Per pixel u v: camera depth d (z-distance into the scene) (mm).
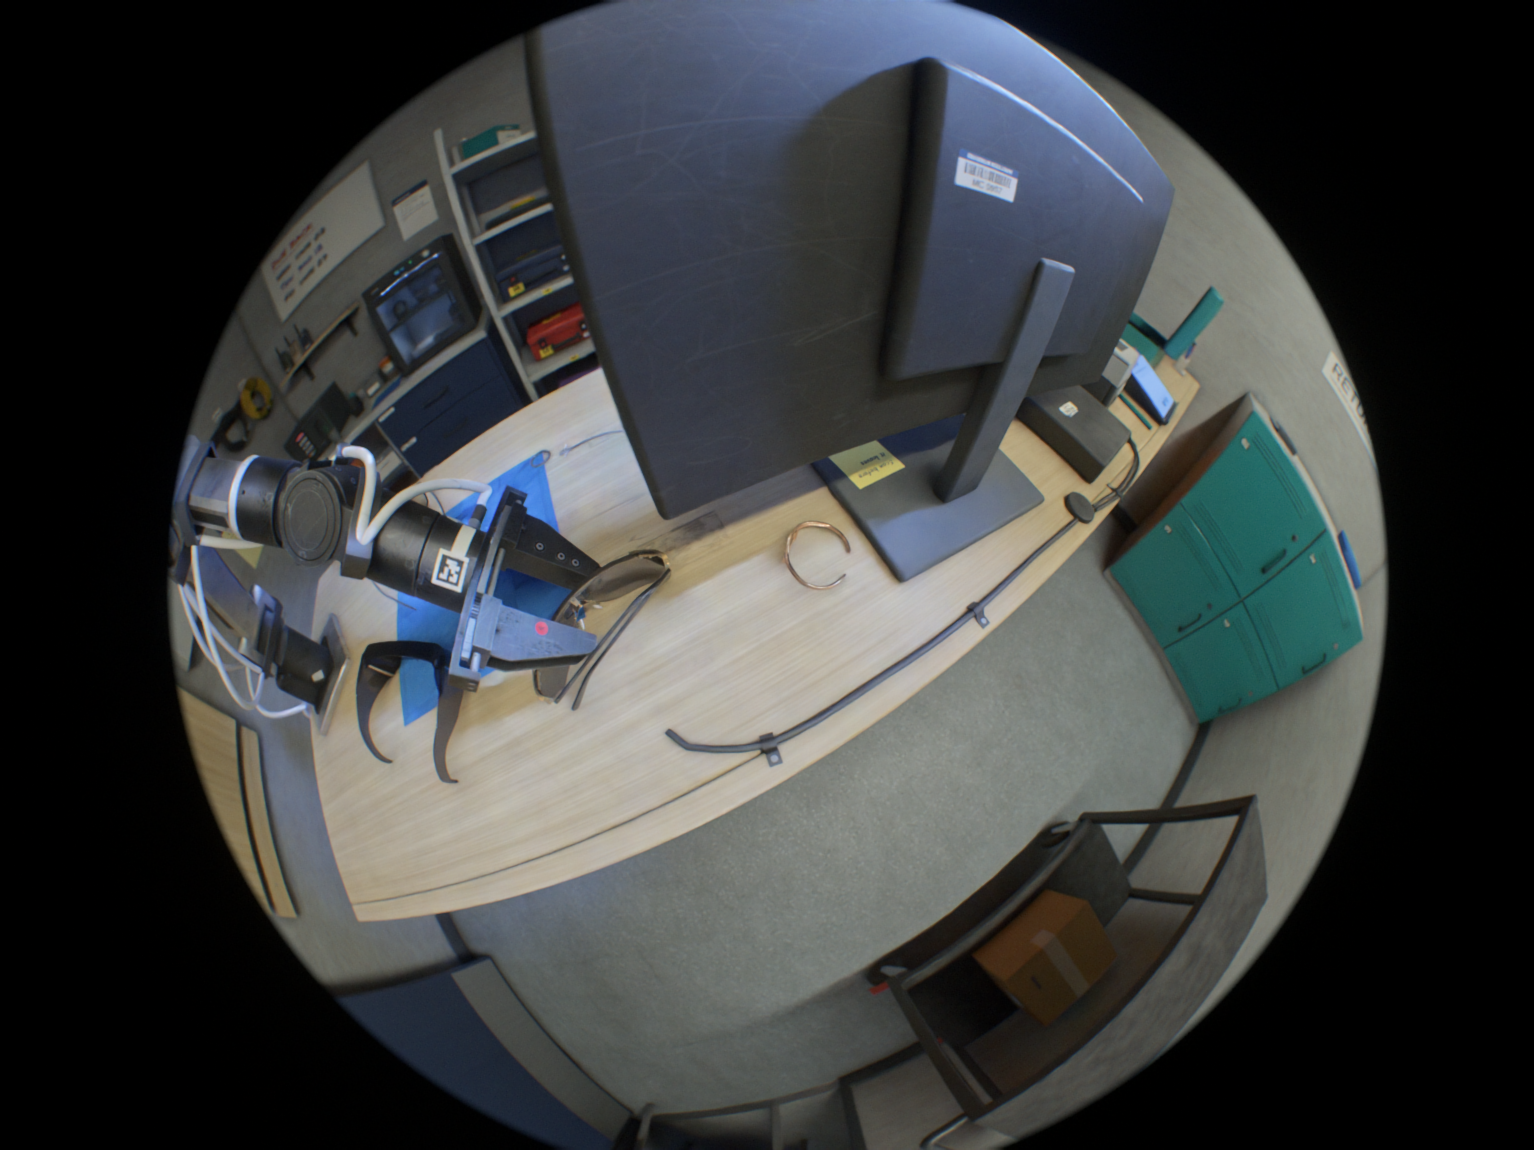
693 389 153
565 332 1290
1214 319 468
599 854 223
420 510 162
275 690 418
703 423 172
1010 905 651
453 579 174
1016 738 1076
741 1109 351
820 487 373
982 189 87
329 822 169
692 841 970
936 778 1041
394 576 148
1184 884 399
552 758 257
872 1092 340
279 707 414
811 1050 560
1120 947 409
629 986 689
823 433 217
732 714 277
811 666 293
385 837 190
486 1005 400
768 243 106
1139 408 502
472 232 794
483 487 224
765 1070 503
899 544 327
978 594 317
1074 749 1031
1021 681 1166
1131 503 1371
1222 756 670
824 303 141
